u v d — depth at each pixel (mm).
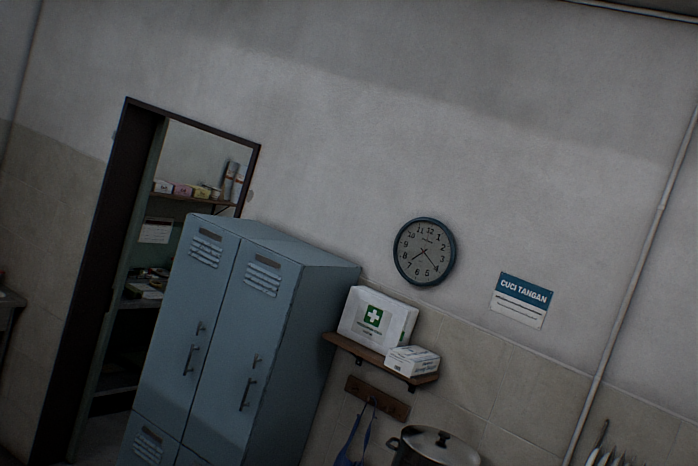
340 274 2751
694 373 2245
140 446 2884
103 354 3997
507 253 2578
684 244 2277
